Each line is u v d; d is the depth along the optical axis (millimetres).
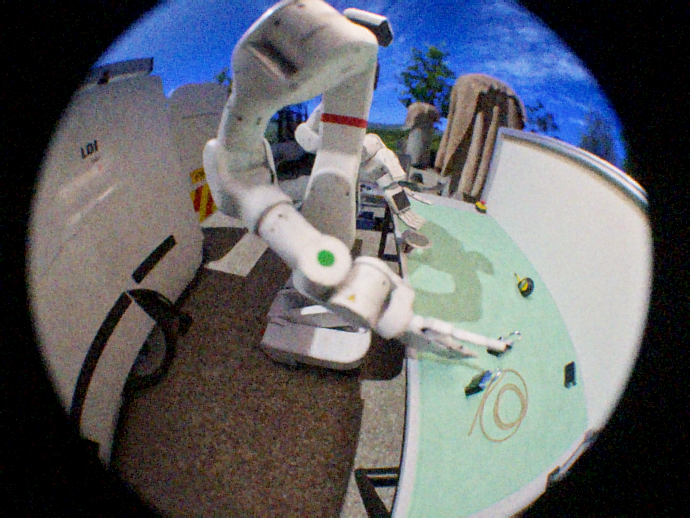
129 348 445
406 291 278
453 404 241
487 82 969
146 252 667
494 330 358
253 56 107
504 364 277
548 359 231
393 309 252
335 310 285
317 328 838
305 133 588
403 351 1083
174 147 716
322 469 506
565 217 330
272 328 824
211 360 949
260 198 260
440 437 192
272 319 842
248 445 563
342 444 635
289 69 145
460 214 905
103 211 322
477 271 540
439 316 414
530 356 265
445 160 2198
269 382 906
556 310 348
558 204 364
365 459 555
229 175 258
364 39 94
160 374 675
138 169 488
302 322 849
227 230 2254
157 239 745
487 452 126
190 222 1029
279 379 930
